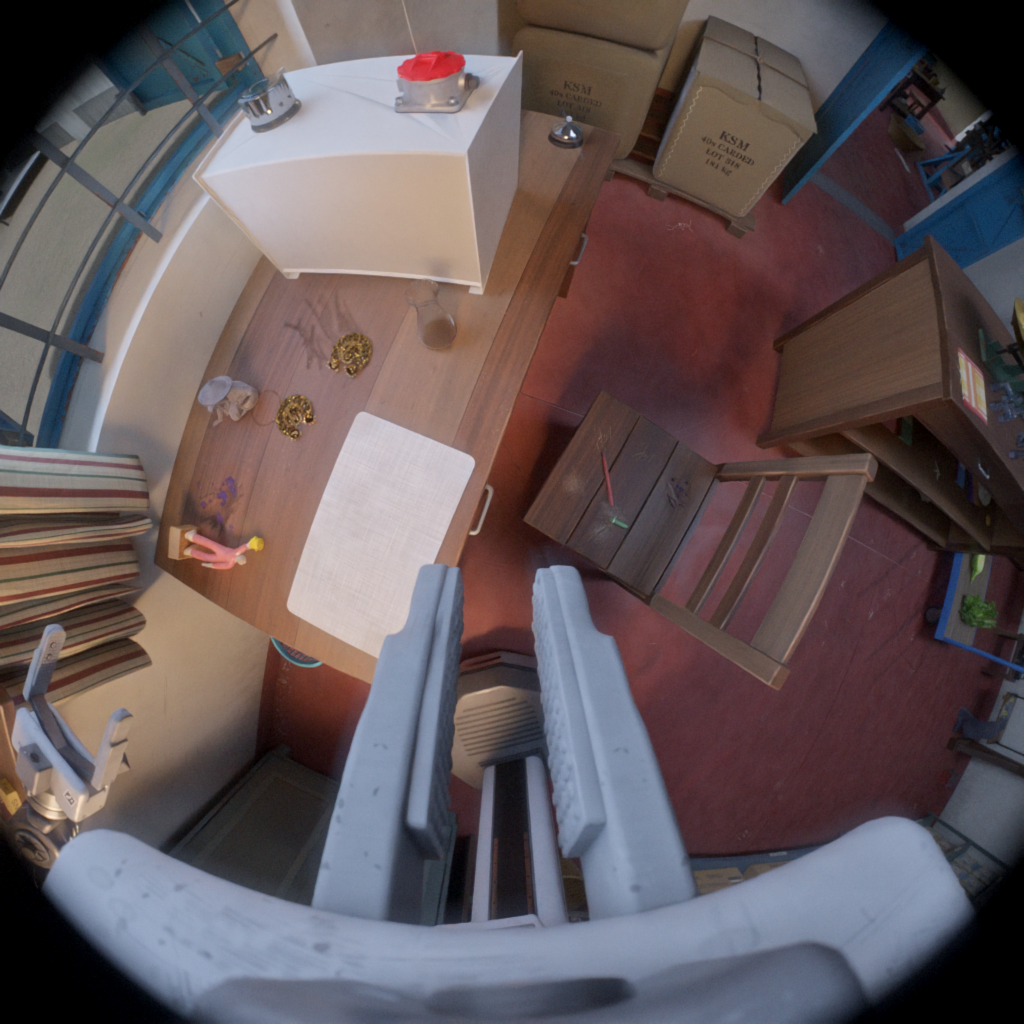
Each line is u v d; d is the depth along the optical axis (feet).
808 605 1.579
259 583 1.899
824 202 4.728
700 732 4.483
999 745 3.673
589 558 2.984
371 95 0.961
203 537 1.777
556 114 3.605
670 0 1.502
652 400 4.516
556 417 4.475
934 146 5.205
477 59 0.979
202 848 2.023
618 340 4.515
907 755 4.646
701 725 4.485
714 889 3.593
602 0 1.720
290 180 1.072
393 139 0.961
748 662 1.717
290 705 4.310
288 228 1.419
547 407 4.473
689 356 4.544
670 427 4.519
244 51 0.961
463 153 0.970
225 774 3.127
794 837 4.528
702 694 4.490
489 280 1.965
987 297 3.828
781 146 2.723
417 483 1.928
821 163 3.358
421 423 1.942
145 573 1.843
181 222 1.290
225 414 1.903
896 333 2.268
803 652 4.551
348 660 1.911
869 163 4.868
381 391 1.938
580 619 0.254
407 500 1.925
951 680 4.709
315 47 1.117
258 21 0.775
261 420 1.912
